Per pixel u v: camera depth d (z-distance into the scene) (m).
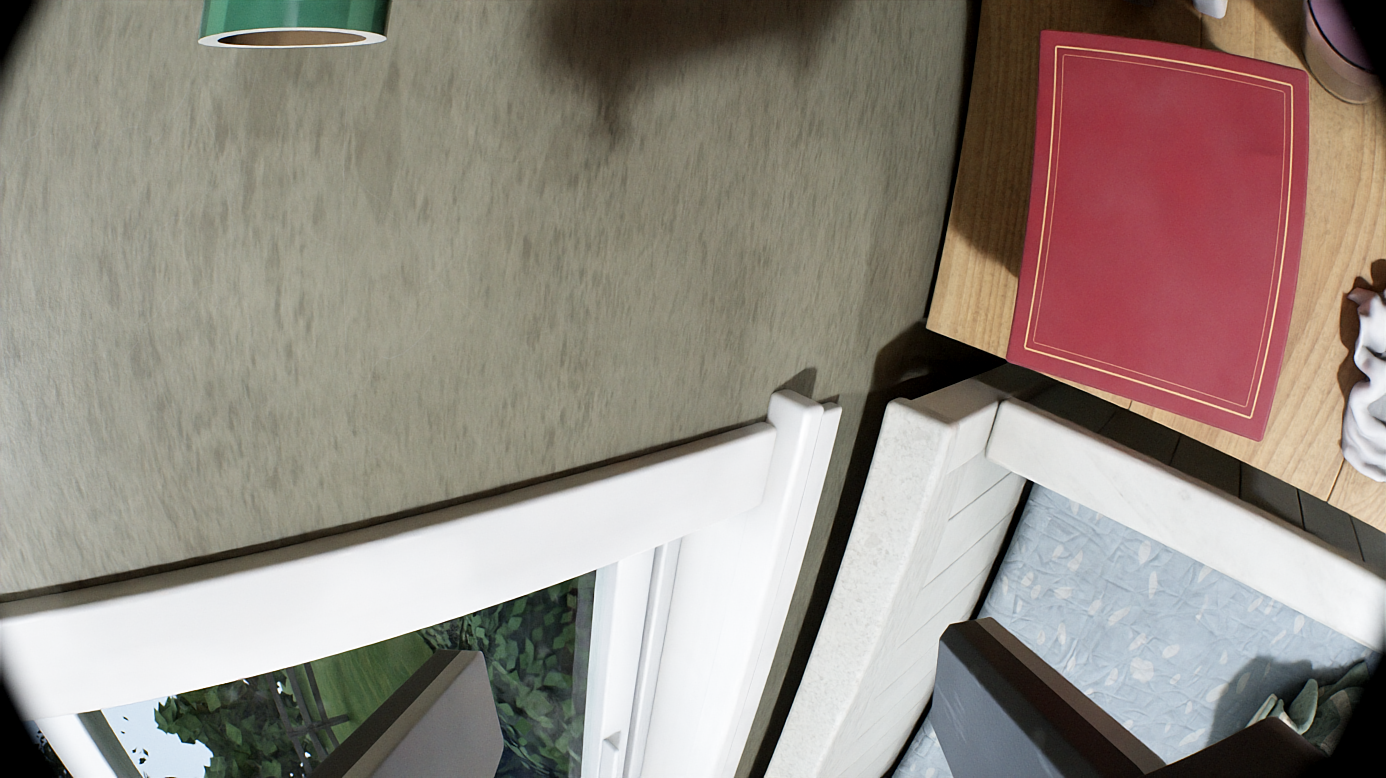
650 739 0.596
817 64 0.355
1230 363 0.257
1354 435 0.265
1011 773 0.062
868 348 0.499
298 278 0.212
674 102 0.299
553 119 0.261
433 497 0.284
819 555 0.569
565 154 0.271
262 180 0.190
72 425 0.159
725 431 0.412
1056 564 0.677
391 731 0.067
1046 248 0.330
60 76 0.121
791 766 0.567
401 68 0.210
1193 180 0.259
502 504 0.301
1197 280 0.267
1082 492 0.445
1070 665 0.664
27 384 0.142
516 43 0.236
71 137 0.132
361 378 0.242
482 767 0.087
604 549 0.354
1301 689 0.425
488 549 0.299
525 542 0.313
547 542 0.323
